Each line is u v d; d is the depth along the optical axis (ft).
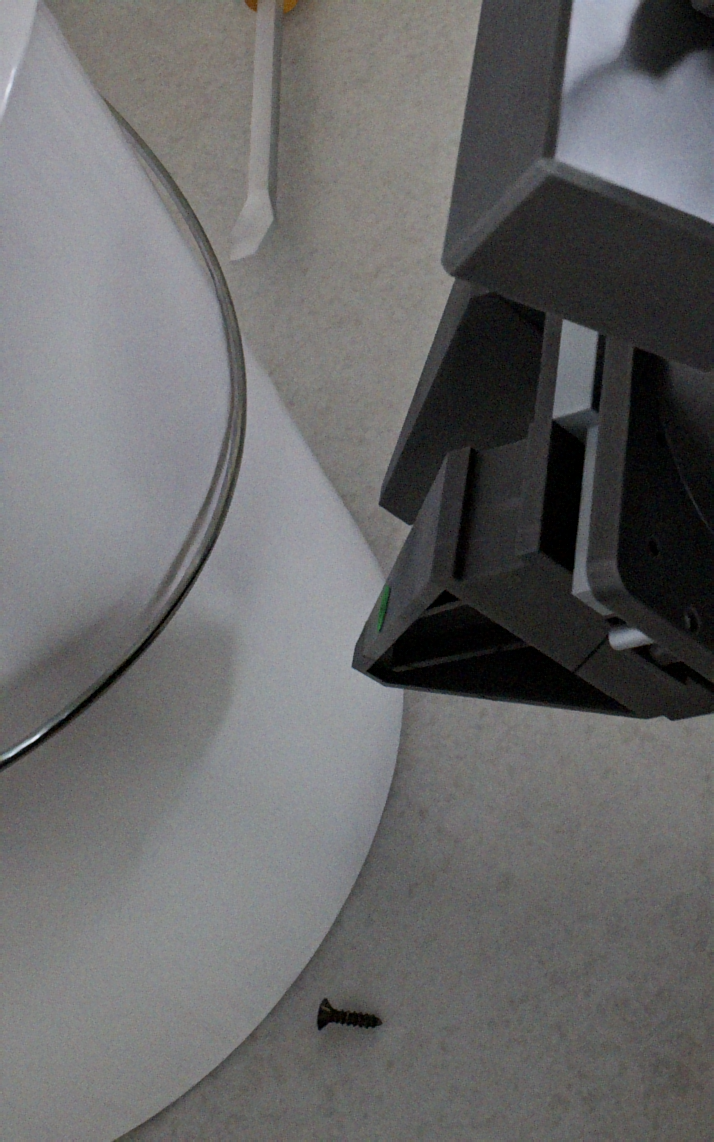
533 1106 1.482
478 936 1.583
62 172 1.227
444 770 1.690
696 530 1.078
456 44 2.315
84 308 1.230
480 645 1.269
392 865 1.645
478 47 0.965
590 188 0.830
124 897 1.370
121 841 1.342
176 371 1.353
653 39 0.894
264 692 1.462
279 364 2.057
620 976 1.529
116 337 1.268
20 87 1.191
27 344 1.165
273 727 1.479
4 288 1.143
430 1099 1.507
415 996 1.565
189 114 2.369
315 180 2.229
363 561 1.730
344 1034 1.561
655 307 0.897
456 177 0.916
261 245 2.089
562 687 1.247
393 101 2.280
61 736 1.255
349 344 2.048
